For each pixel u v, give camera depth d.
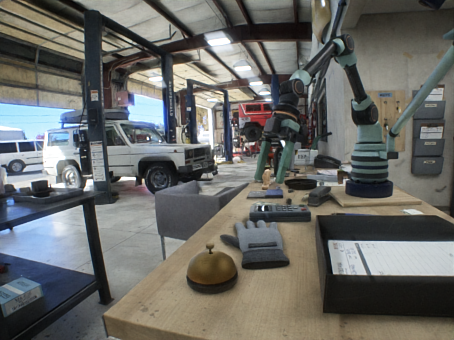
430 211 0.677
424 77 2.127
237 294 0.365
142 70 10.526
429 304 0.272
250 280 0.404
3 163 11.117
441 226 0.476
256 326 0.293
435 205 2.257
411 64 2.141
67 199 1.465
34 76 6.613
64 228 3.396
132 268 2.276
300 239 0.562
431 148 2.144
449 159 2.167
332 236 0.540
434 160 2.138
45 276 1.703
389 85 2.225
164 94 7.676
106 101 9.646
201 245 0.554
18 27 5.458
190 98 9.013
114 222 3.683
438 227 0.478
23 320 1.221
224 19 7.671
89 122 4.556
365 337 0.257
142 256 2.537
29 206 1.296
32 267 1.831
